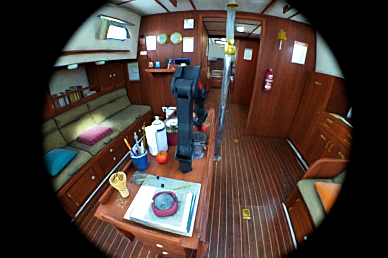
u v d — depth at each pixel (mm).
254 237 862
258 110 2056
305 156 1593
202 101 706
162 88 2152
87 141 1184
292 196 1012
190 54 1817
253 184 1356
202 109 736
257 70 1753
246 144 2047
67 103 1226
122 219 366
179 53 1832
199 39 1682
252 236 871
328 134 1198
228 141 2115
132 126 1806
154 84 2138
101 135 1324
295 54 1524
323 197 651
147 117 2232
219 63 6109
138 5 1216
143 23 1661
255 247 789
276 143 2078
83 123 1409
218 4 1265
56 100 1082
